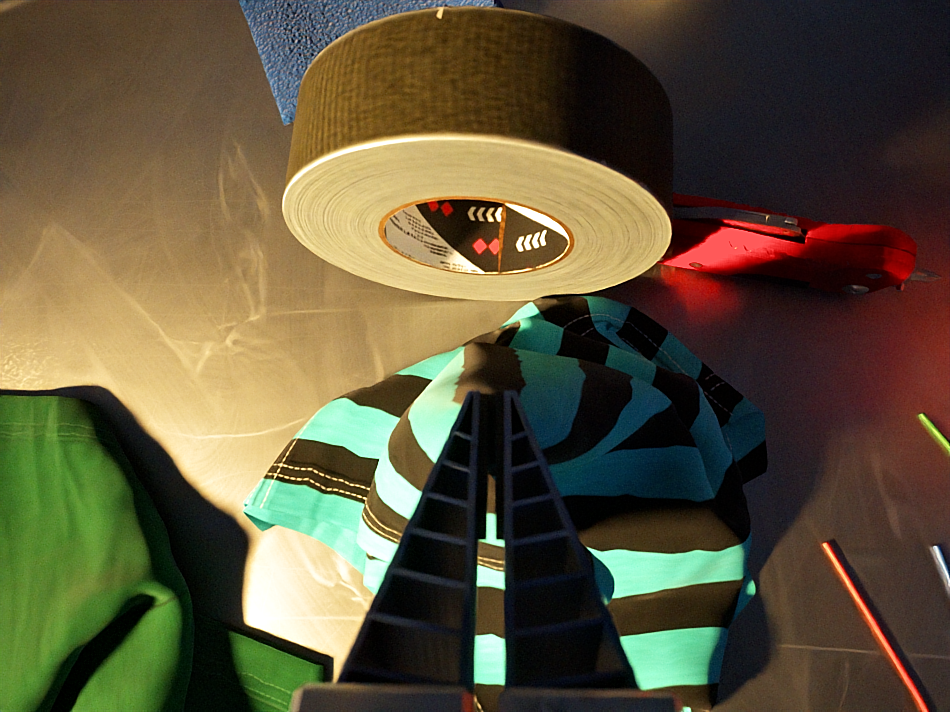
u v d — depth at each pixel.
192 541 0.336
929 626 0.281
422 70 0.208
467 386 0.201
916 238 0.319
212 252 0.373
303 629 0.318
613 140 0.214
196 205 0.381
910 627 0.282
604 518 0.281
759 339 0.318
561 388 0.211
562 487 0.281
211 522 0.337
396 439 0.242
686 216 0.296
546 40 0.210
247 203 0.377
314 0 0.392
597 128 0.211
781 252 0.291
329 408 0.322
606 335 0.318
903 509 0.293
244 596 0.326
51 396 0.356
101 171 0.396
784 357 0.315
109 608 0.300
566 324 0.312
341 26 0.386
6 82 0.423
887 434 0.301
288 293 0.360
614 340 0.318
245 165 0.383
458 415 0.164
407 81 0.208
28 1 0.435
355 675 0.115
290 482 0.314
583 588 0.131
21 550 0.341
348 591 0.319
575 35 0.214
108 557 0.316
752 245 0.291
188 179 0.386
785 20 0.355
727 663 0.289
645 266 0.285
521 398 0.191
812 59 0.348
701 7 0.364
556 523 0.144
